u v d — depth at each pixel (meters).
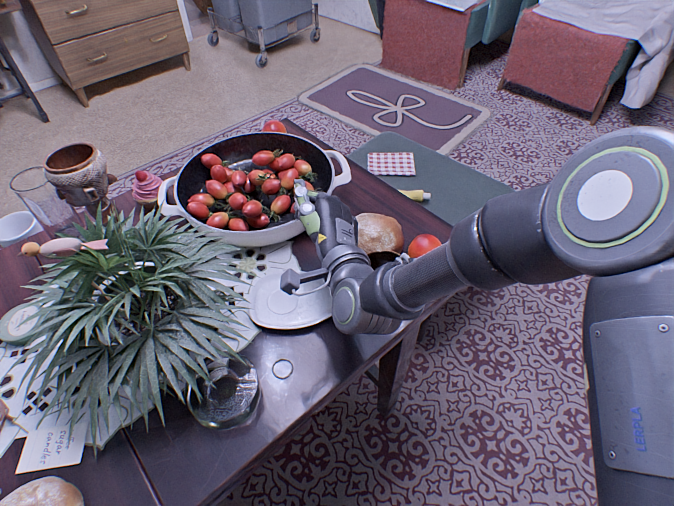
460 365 1.222
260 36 2.440
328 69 2.527
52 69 2.453
